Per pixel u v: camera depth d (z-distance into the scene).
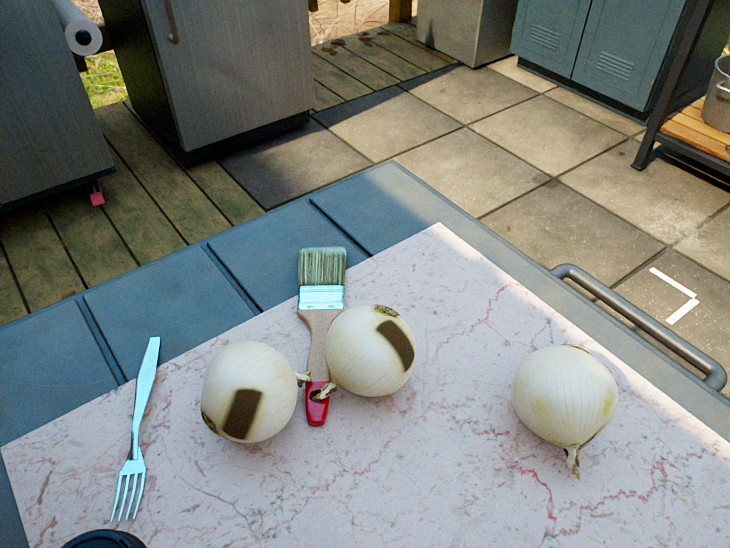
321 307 0.584
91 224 1.680
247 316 0.593
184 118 1.707
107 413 0.506
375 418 0.504
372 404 0.514
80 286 1.495
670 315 1.428
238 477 0.464
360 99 2.246
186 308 0.600
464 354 0.555
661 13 1.809
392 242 0.678
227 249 0.668
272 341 0.566
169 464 0.472
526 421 0.461
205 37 1.603
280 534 0.431
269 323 0.583
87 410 0.509
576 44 2.103
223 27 1.619
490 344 0.564
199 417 0.504
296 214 0.716
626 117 2.142
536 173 1.879
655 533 0.433
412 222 0.705
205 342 0.565
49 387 0.529
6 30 1.280
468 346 0.562
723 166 1.660
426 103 2.235
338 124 2.105
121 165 1.904
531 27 2.232
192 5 1.530
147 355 0.548
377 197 0.742
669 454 0.480
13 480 0.461
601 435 0.492
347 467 0.470
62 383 0.532
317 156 1.950
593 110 2.188
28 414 0.508
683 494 0.455
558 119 2.136
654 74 1.913
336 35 3.414
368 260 0.652
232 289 0.621
